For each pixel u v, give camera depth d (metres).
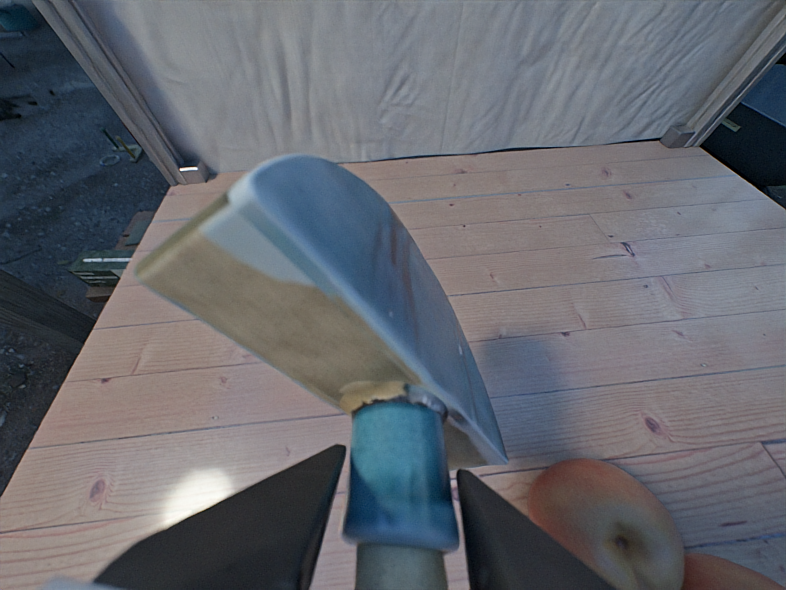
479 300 0.331
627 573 0.150
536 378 0.278
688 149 0.502
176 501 0.228
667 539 0.151
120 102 0.371
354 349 0.078
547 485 0.189
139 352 0.302
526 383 0.276
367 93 0.414
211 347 0.303
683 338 0.299
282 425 0.258
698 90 0.463
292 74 0.391
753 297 0.326
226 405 0.269
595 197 0.432
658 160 0.484
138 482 0.236
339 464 0.079
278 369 0.087
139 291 0.348
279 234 0.051
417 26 0.362
